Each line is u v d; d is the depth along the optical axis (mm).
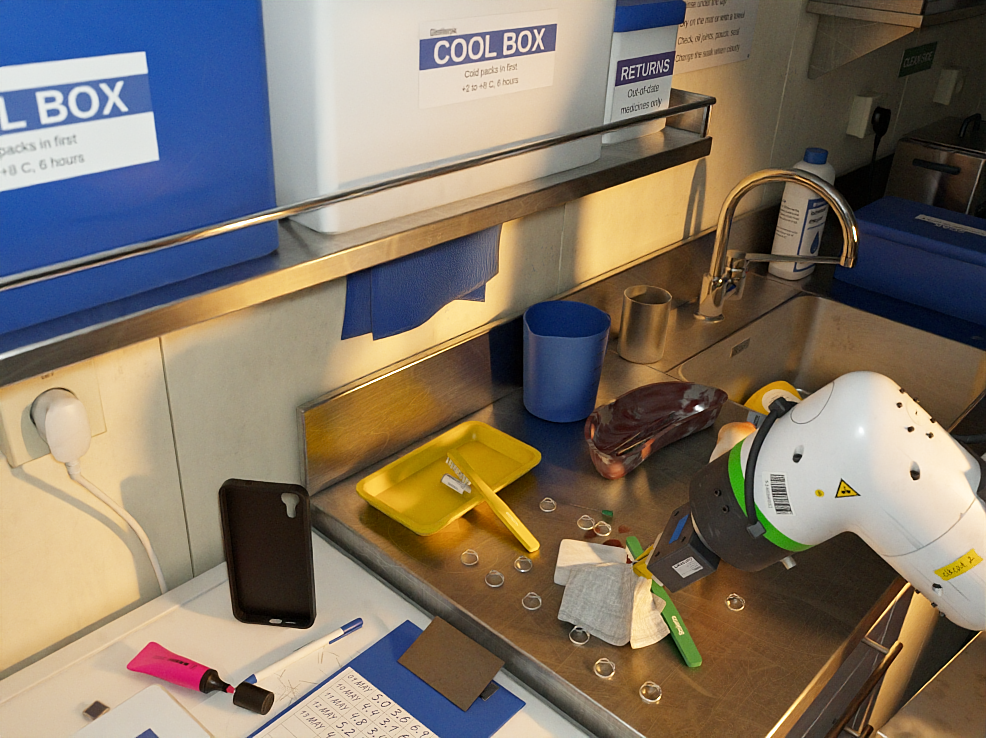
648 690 843
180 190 550
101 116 498
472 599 937
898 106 2079
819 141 1826
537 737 828
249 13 543
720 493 756
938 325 1577
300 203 598
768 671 870
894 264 1649
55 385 764
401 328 980
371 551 1010
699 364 1450
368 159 651
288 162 655
